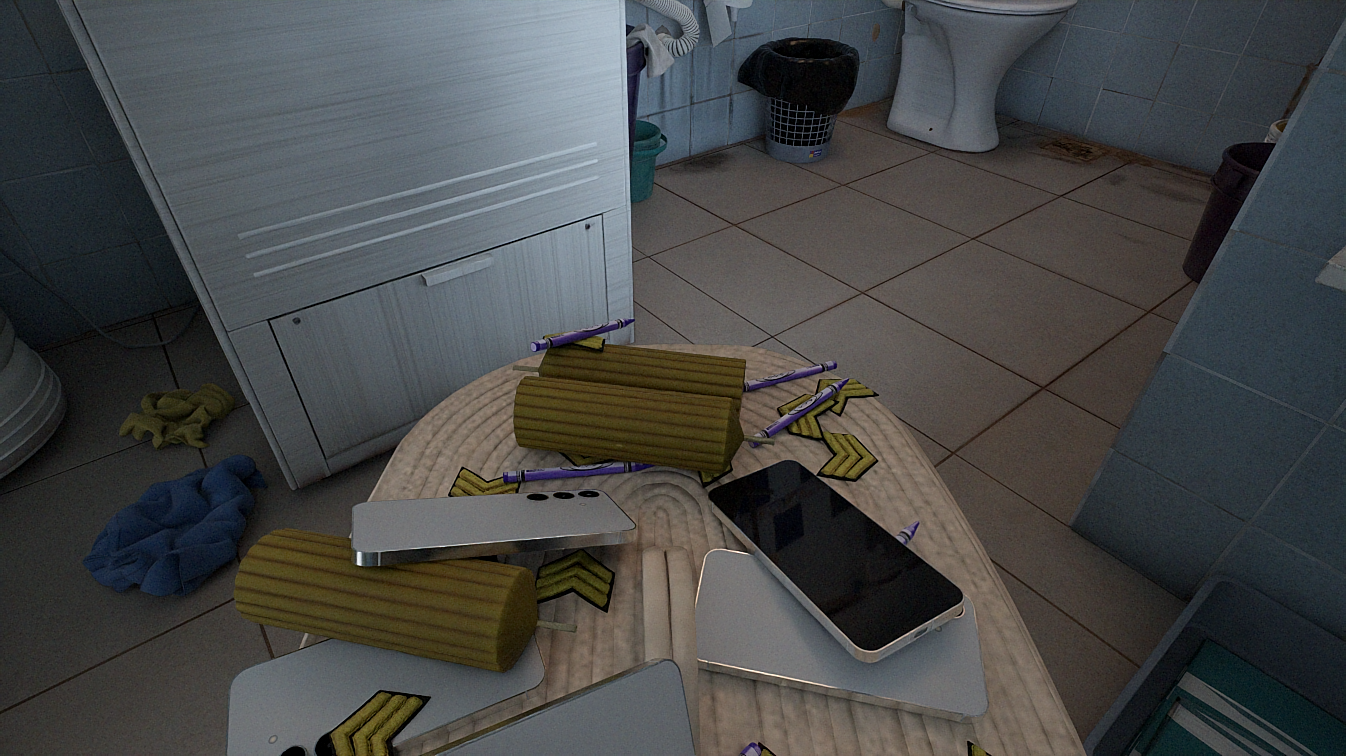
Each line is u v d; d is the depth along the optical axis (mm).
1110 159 2054
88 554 899
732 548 418
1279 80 1779
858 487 457
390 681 347
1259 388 733
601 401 446
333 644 363
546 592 390
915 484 459
